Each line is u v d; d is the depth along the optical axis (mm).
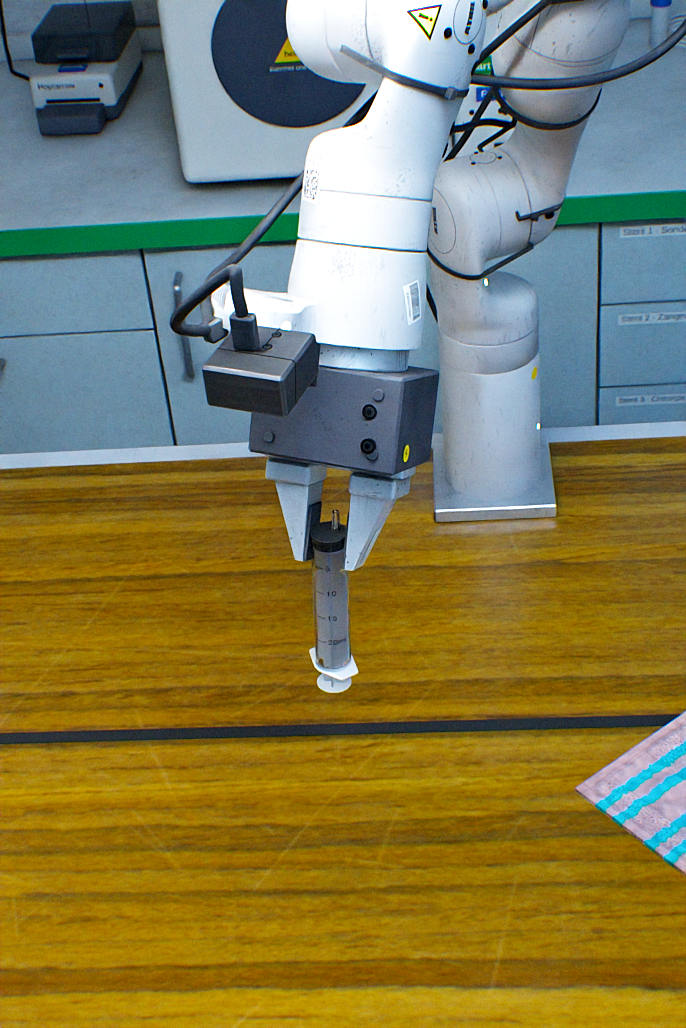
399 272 835
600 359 2185
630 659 1354
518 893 1164
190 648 1411
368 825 1229
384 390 836
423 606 1431
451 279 1393
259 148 2031
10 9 2529
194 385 2231
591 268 2101
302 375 757
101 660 1407
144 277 2132
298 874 1195
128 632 1435
